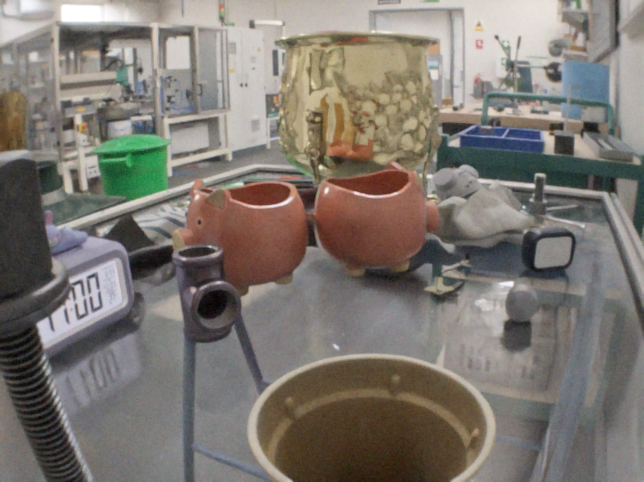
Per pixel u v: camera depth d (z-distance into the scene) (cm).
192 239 45.8
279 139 74.7
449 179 83.4
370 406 22.0
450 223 60.2
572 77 172.4
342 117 65.1
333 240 50.9
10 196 7.0
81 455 9.5
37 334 8.4
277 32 1024.3
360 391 22.0
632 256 53.2
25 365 8.1
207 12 1084.2
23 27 796.9
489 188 61.0
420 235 51.6
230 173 110.3
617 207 77.0
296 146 70.2
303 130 68.3
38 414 8.3
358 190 59.8
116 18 1024.2
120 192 283.9
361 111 64.3
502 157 103.3
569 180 178.6
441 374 20.4
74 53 564.4
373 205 48.5
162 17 1145.8
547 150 109.1
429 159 80.2
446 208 59.4
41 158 425.5
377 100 64.2
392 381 21.7
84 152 435.1
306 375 21.0
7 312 6.8
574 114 176.0
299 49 66.2
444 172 84.8
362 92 63.9
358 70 63.2
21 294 7.3
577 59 272.4
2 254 6.8
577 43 381.0
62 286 8.1
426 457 21.1
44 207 159.8
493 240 60.2
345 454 22.4
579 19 263.0
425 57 68.8
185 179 541.0
